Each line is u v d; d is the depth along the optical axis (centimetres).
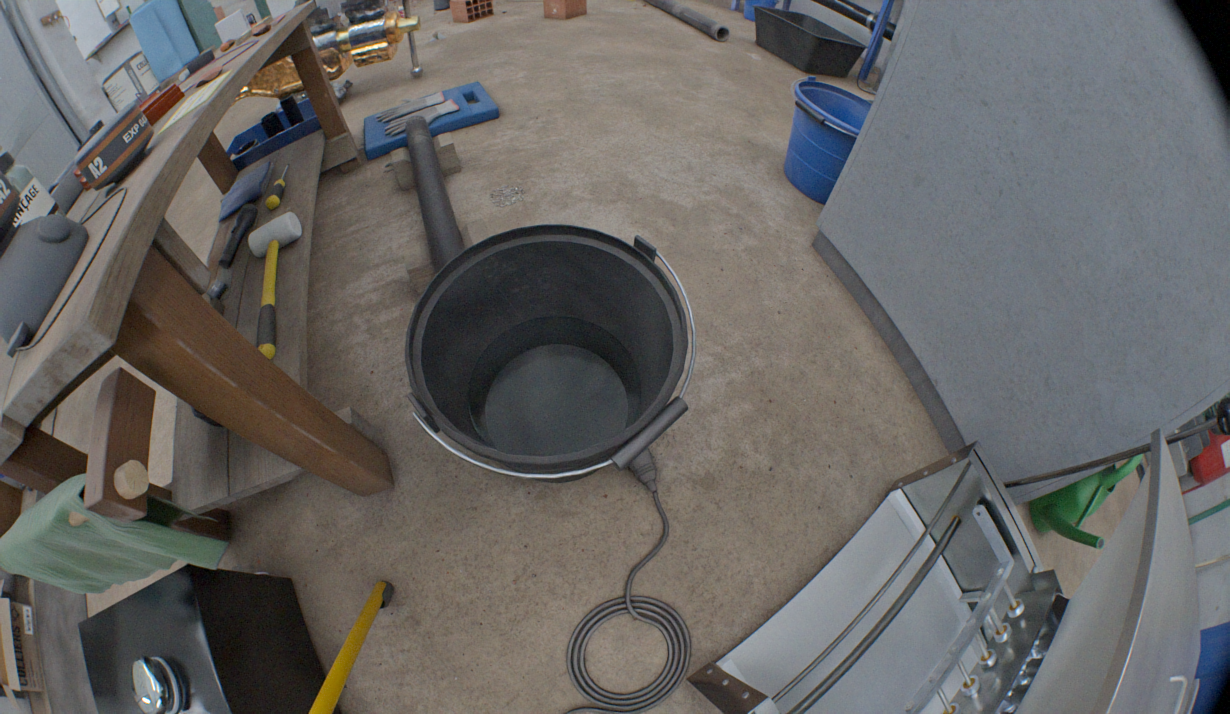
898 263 56.9
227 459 46.1
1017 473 39.9
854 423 60.8
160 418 66.1
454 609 51.3
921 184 45.2
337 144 88.2
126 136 15.9
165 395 68.8
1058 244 24.9
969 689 24.6
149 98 26.8
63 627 38.4
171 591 30.1
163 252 19.6
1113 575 11.0
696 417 62.7
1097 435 23.5
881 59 152.0
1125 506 40.1
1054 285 27.6
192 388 24.9
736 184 88.5
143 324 17.9
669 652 47.3
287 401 35.7
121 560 20.2
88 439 64.1
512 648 48.9
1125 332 16.9
